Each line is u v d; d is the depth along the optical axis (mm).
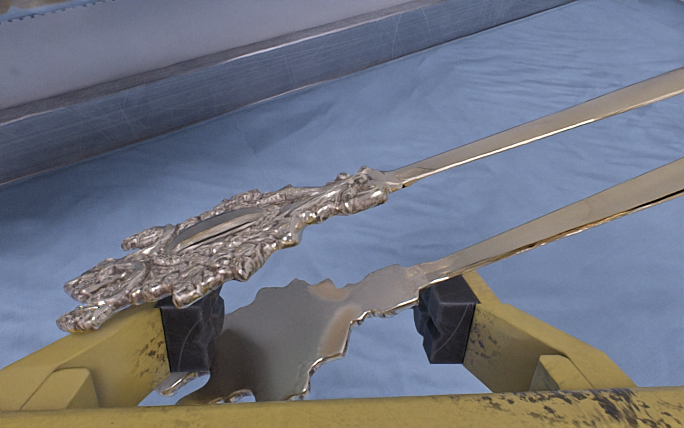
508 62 479
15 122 320
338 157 375
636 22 544
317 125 403
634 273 299
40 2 118
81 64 332
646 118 414
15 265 299
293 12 394
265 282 292
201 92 385
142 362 73
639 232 322
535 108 423
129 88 347
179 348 79
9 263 300
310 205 73
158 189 348
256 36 393
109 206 336
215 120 407
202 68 367
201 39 368
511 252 86
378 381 249
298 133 396
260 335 89
